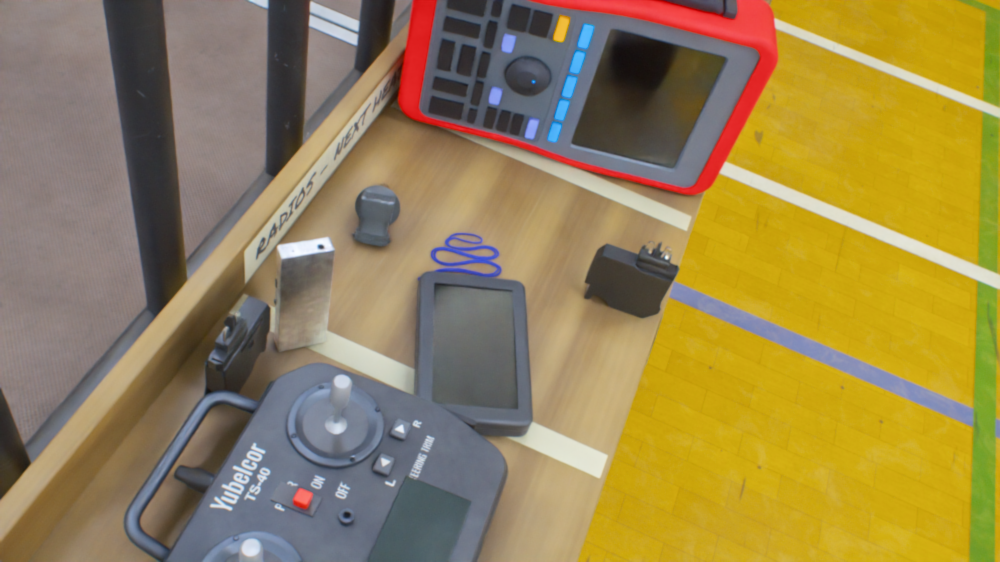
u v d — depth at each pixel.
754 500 1.717
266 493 0.481
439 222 0.686
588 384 0.621
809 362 1.959
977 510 1.807
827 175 2.373
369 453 0.505
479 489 0.508
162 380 0.545
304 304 0.557
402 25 0.874
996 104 2.752
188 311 0.540
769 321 2.010
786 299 2.062
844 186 2.359
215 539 0.461
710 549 1.635
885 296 2.135
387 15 0.776
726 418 1.822
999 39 3.006
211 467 0.530
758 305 2.033
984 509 1.812
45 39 0.951
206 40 1.002
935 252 2.268
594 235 0.711
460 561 0.480
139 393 0.521
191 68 0.969
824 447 1.827
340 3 1.092
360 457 0.502
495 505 0.510
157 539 0.498
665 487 1.695
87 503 0.503
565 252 0.693
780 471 1.770
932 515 1.778
